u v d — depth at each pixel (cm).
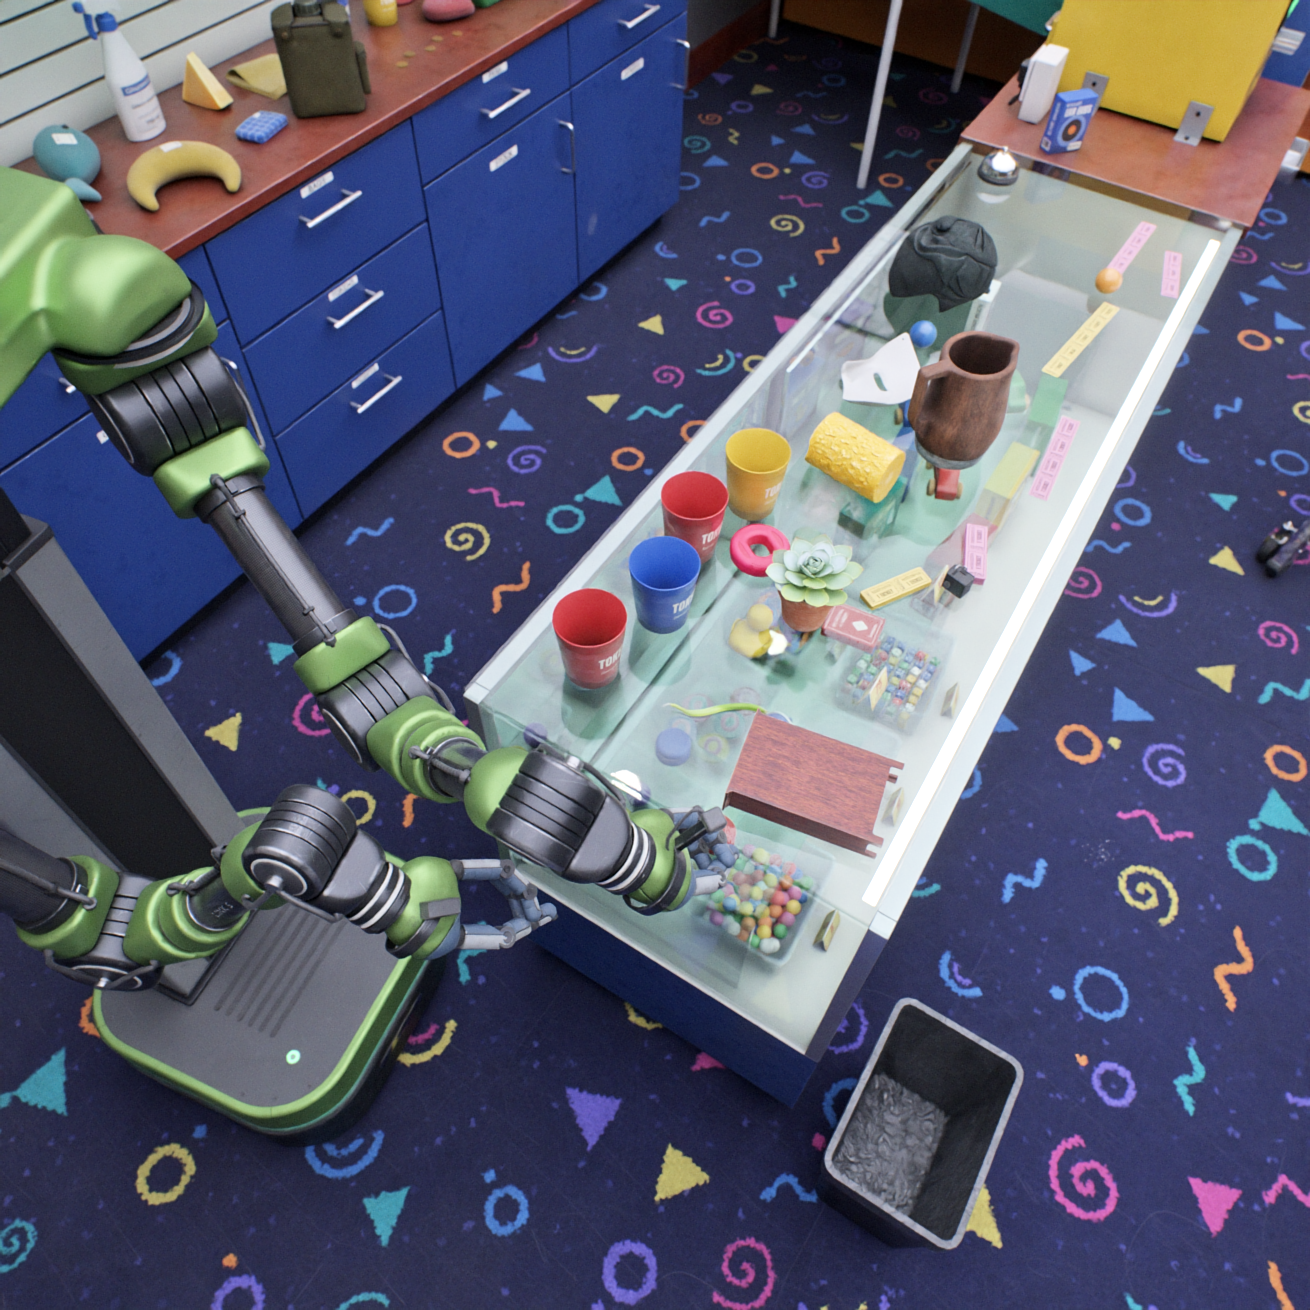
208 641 245.1
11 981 195.8
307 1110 162.0
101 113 212.2
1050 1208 178.7
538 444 290.1
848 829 114.5
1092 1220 177.8
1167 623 258.6
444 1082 187.6
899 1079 189.0
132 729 134.2
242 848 87.4
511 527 270.6
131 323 89.3
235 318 208.9
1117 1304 170.5
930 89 427.3
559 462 286.0
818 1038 145.8
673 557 133.6
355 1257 170.7
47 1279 167.4
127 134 207.7
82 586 117.9
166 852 150.1
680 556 132.9
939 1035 169.8
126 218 192.1
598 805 80.0
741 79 426.9
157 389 95.6
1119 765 233.1
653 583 137.0
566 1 255.8
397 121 221.6
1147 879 216.5
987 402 145.0
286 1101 160.8
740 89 421.6
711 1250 173.1
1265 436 302.8
